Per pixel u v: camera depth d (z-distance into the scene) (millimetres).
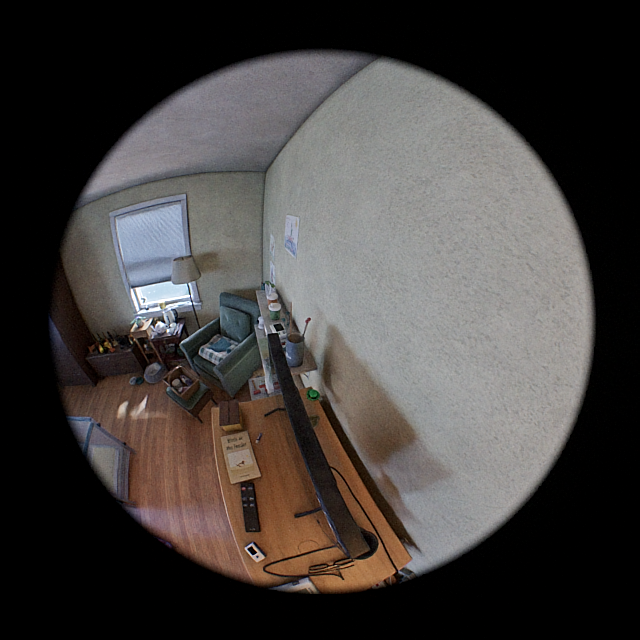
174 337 1711
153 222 1290
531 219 90
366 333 431
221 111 344
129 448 835
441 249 219
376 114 219
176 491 807
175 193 1240
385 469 396
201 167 1070
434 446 253
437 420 252
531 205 83
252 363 1963
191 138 502
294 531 292
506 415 139
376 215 327
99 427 573
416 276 273
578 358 57
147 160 539
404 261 291
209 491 934
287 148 788
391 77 129
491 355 168
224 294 2035
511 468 107
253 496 359
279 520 317
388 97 170
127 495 462
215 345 1868
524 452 98
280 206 1051
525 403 116
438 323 247
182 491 833
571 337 67
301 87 267
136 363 1590
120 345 1473
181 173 1086
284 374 393
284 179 904
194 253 1737
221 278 2073
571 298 65
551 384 87
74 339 917
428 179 198
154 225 1314
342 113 304
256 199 1714
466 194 155
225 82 178
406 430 325
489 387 169
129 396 1378
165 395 1607
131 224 1138
